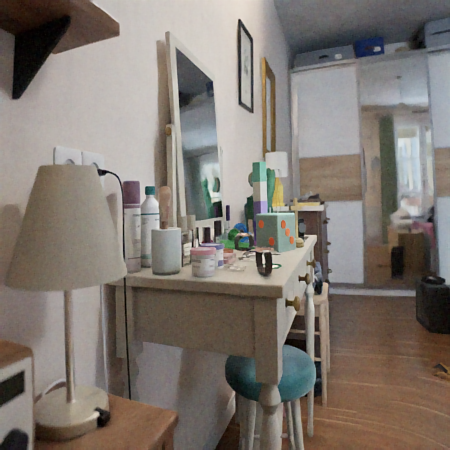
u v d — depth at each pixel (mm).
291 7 3514
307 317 1533
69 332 559
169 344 798
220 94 1746
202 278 752
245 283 700
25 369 423
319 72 4123
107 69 891
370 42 3935
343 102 4001
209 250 766
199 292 774
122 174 934
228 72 1890
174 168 1074
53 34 583
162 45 1179
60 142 731
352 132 3948
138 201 861
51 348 681
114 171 902
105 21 612
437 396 1787
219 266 850
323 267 2340
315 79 4139
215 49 1699
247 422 1068
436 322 2559
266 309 697
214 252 778
